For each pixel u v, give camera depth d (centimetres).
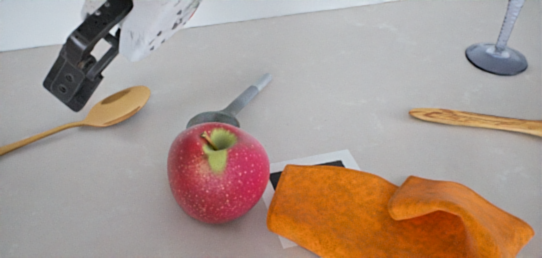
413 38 62.1
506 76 56.5
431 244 37.5
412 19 65.7
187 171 35.8
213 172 35.5
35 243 38.0
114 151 45.6
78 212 40.3
